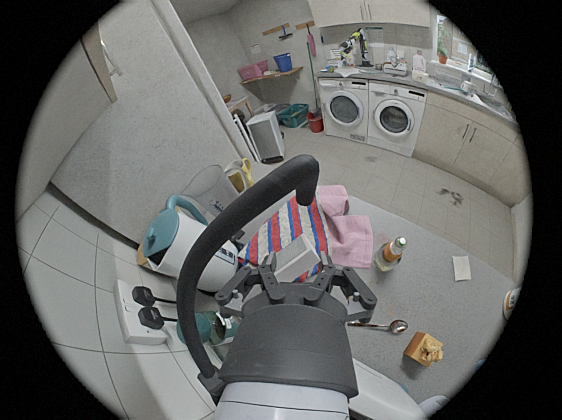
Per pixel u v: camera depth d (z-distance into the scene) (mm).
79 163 223
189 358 235
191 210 421
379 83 1080
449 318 178
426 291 239
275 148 1877
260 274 155
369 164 1606
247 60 2257
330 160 1820
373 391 94
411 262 289
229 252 383
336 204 392
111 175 312
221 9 1241
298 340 57
